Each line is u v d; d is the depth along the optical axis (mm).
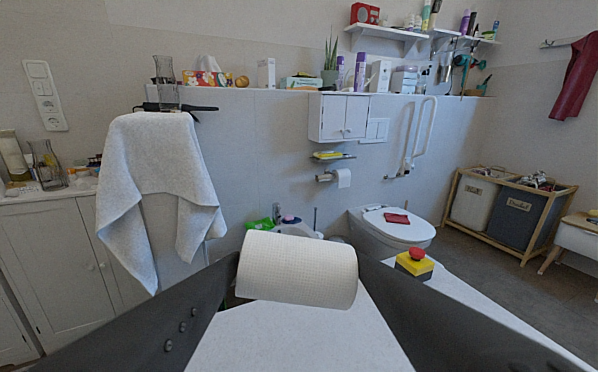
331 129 1298
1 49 927
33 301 997
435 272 650
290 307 532
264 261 138
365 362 422
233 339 458
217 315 509
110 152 537
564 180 1740
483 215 1977
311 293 140
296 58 1408
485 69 2105
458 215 2162
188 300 90
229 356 428
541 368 52
